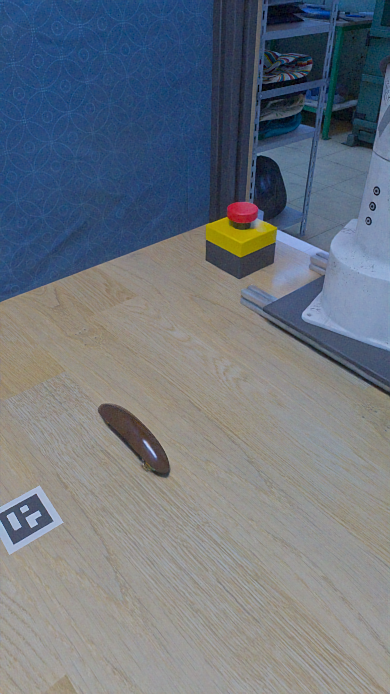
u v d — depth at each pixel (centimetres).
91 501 40.7
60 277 67.1
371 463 43.8
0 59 50.3
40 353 55.2
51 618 33.7
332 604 34.5
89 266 69.4
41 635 32.9
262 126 234.5
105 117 60.6
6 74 51.3
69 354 55.1
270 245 68.3
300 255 72.6
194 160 72.7
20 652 32.1
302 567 36.5
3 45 49.9
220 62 65.8
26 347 56.0
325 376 52.5
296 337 57.6
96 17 54.5
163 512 40.0
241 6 61.0
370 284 48.8
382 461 44.0
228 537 38.3
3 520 39.4
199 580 35.8
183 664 31.6
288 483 42.2
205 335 57.9
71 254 66.6
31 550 37.5
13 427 46.9
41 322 59.7
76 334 57.9
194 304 62.8
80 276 67.9
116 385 51.3
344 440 45.8
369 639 32.8
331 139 411.8
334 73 381.1
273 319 59.3
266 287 65.9
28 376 52.3
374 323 50.9
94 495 41.2
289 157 377.4
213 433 46.4
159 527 39.0
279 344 56.6
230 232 66.1
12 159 55.7
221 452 44.7
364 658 31.9
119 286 65.9
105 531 38.7
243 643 32.6
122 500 40.8
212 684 30.8
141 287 65.8
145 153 66.7
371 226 48.5
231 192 75.0
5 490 41.5
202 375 52.6
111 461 43.9
